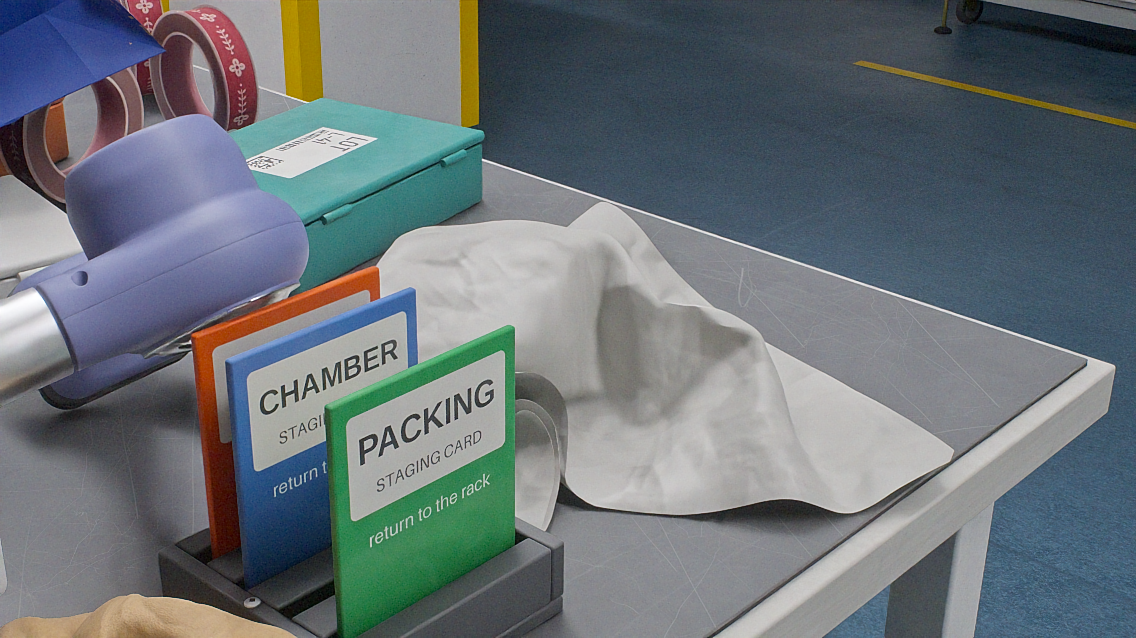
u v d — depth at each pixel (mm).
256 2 3234
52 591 645
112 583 651
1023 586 2145
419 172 991
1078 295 3045
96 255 592
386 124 1053
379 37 3333
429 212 1009
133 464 740
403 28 3377
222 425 595
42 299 558
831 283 947
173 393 805
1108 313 2971
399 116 1069
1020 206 3486
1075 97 4257
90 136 1177
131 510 703
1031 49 4703
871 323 896
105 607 542
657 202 3473
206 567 603
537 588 620
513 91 4223
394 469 558
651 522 701
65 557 668
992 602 2110
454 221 1030
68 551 672
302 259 610
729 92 4246
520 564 609
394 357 617
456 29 3497
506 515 615
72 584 650
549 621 632
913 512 719
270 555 598
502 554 615
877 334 882
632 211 1051
